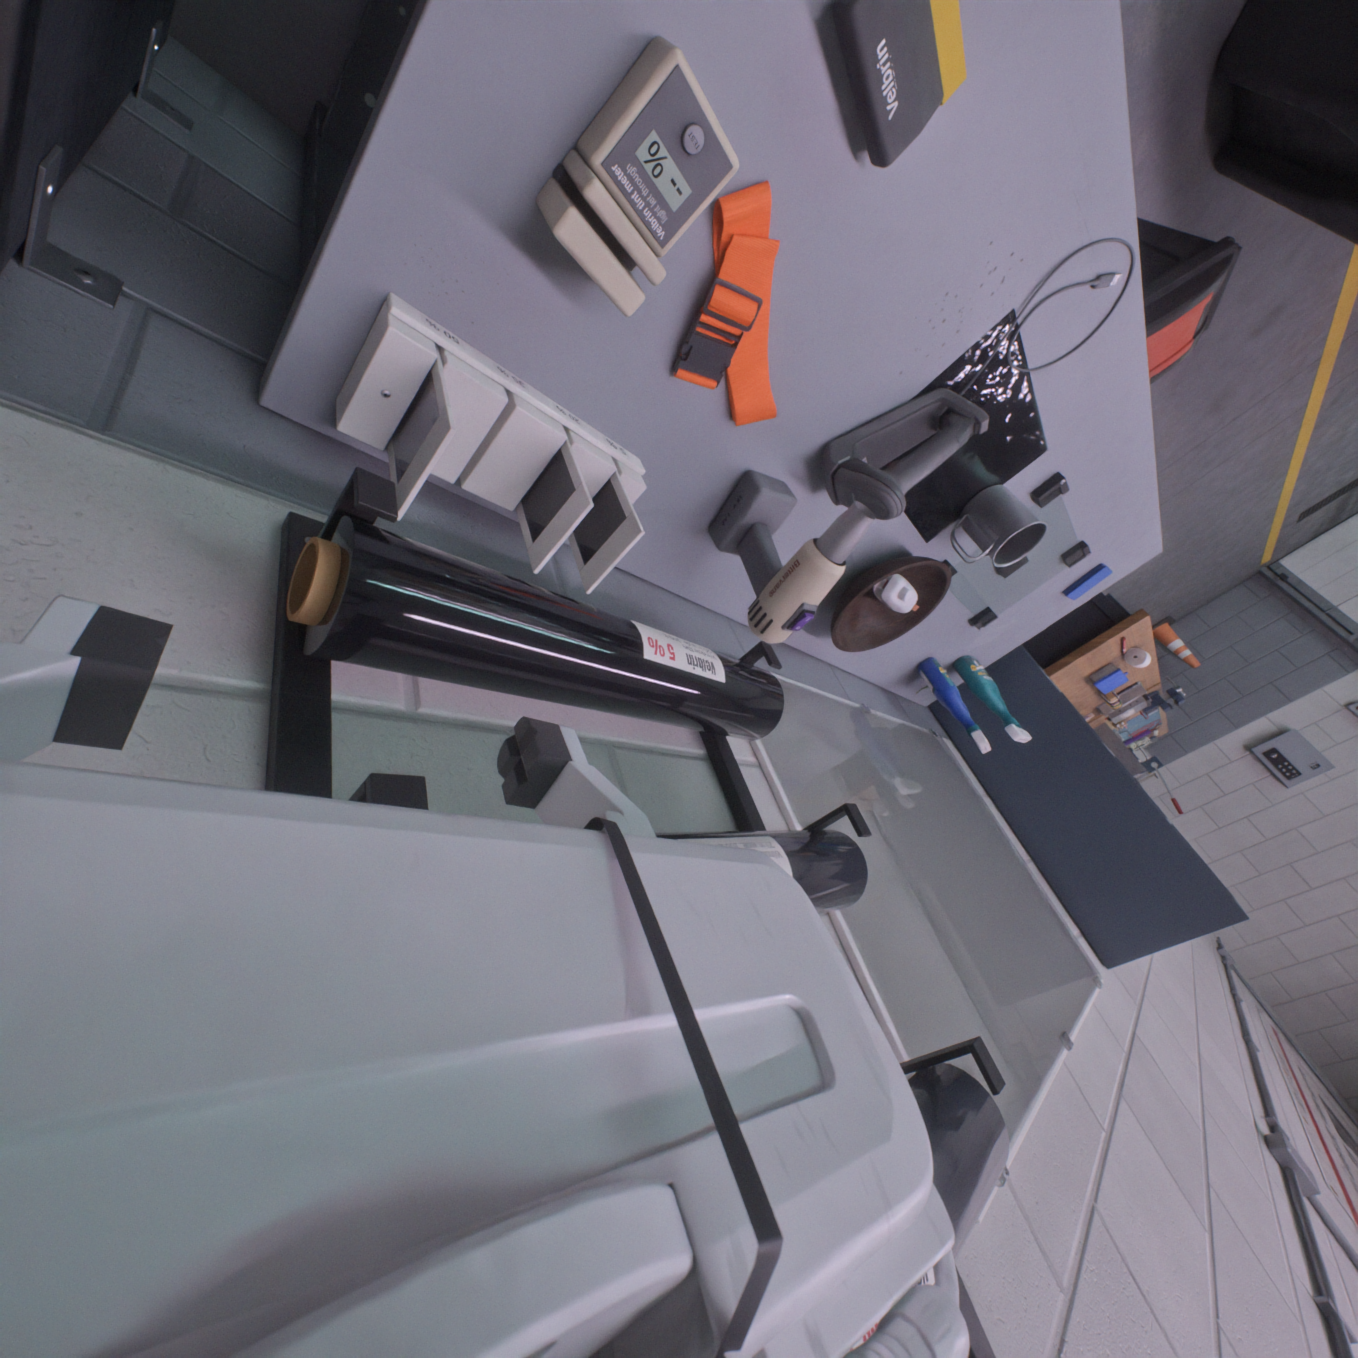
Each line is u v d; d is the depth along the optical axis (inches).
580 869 3.94
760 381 26.16
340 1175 2.07
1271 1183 53.42
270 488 18.57
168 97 29.38
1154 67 54.87
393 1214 2.08
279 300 25.42
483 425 21.62
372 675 17.02
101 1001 1.98
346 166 33.91
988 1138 16.83
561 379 23.24
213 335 21.02
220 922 2.38
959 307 27.20
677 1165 2.75
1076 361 32.86
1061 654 81.71
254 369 21.49
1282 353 98.96
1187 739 197.08
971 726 56.65
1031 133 22.11
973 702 70.90
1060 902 61.36
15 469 13.45
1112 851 59.03
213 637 14.36
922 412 30.37
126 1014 1.99
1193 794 193.19
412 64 15.21
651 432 26.68
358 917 2.75
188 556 15.18
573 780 5.56
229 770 12.83
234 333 21.92
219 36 34.71
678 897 4.36
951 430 29.65
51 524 13.28
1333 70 48.64
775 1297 2.58
